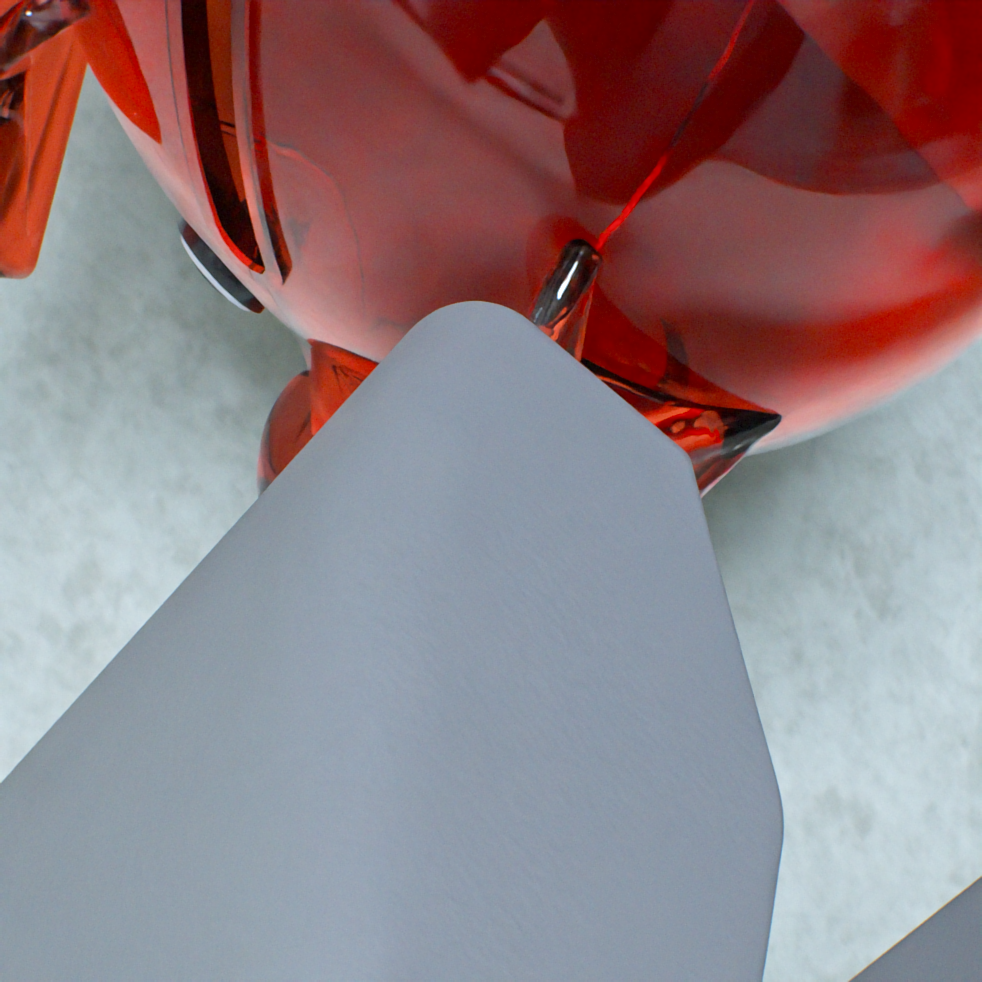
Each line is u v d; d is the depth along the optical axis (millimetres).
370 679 95
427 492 107
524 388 121
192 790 98
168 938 92
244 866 89
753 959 101
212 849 93
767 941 103
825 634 306
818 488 310
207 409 291
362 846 87
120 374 289
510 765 97
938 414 318
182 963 90
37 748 139
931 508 314
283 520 112
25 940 105
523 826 94
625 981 93
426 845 89
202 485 288
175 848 96
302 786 90
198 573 129
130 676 120
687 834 104
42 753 131
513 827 94
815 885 298
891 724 306
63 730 130
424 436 111
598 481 121
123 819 103
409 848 88
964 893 151
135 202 294
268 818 90
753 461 309
